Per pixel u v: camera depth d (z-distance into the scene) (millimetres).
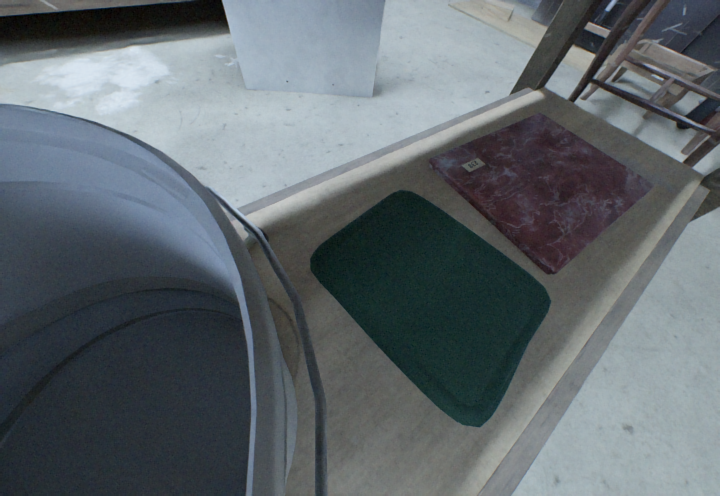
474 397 280
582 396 465
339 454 260
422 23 1411
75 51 888
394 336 309
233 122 775
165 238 170
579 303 385
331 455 259
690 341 548
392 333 311
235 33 746
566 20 637
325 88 899
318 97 900
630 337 538
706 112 953
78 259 189
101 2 815
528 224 433
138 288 234
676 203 541
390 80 1023
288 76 856
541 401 307
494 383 291
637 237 474
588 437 431
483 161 513
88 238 175
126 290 232
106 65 862
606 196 496
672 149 974
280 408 69
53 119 114
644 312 575
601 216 464
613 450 425
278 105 848
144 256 197
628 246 459
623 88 1233
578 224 446
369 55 824
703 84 1270
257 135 755
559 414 303
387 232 391
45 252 175
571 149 571
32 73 796
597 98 1142
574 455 416
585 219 455
